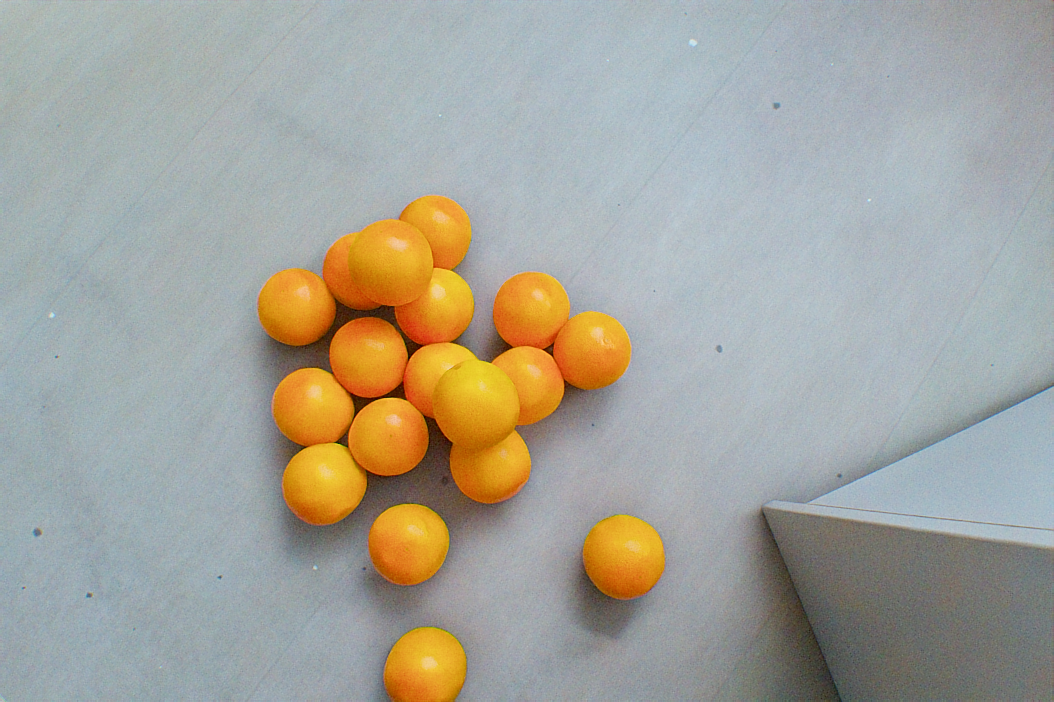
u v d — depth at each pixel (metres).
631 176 0.743
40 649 0.655
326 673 0.654
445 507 0.683
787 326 0.716
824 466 0.691
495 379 0.584
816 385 0.705
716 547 0.677
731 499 0.685
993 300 0.722
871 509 0.482
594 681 0.655
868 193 0.742
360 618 0.664
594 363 0.633
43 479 0.684
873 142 0.753
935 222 0.737
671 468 0.690
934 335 0.715
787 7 0.782
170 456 0.690
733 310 0.718
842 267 0.727
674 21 0.777
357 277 0.599
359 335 0.636
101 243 0.729
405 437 0.622
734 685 0.654
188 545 0.674
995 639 0.348
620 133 0.752
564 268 0.725
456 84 0.761
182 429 0.694
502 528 0.679
